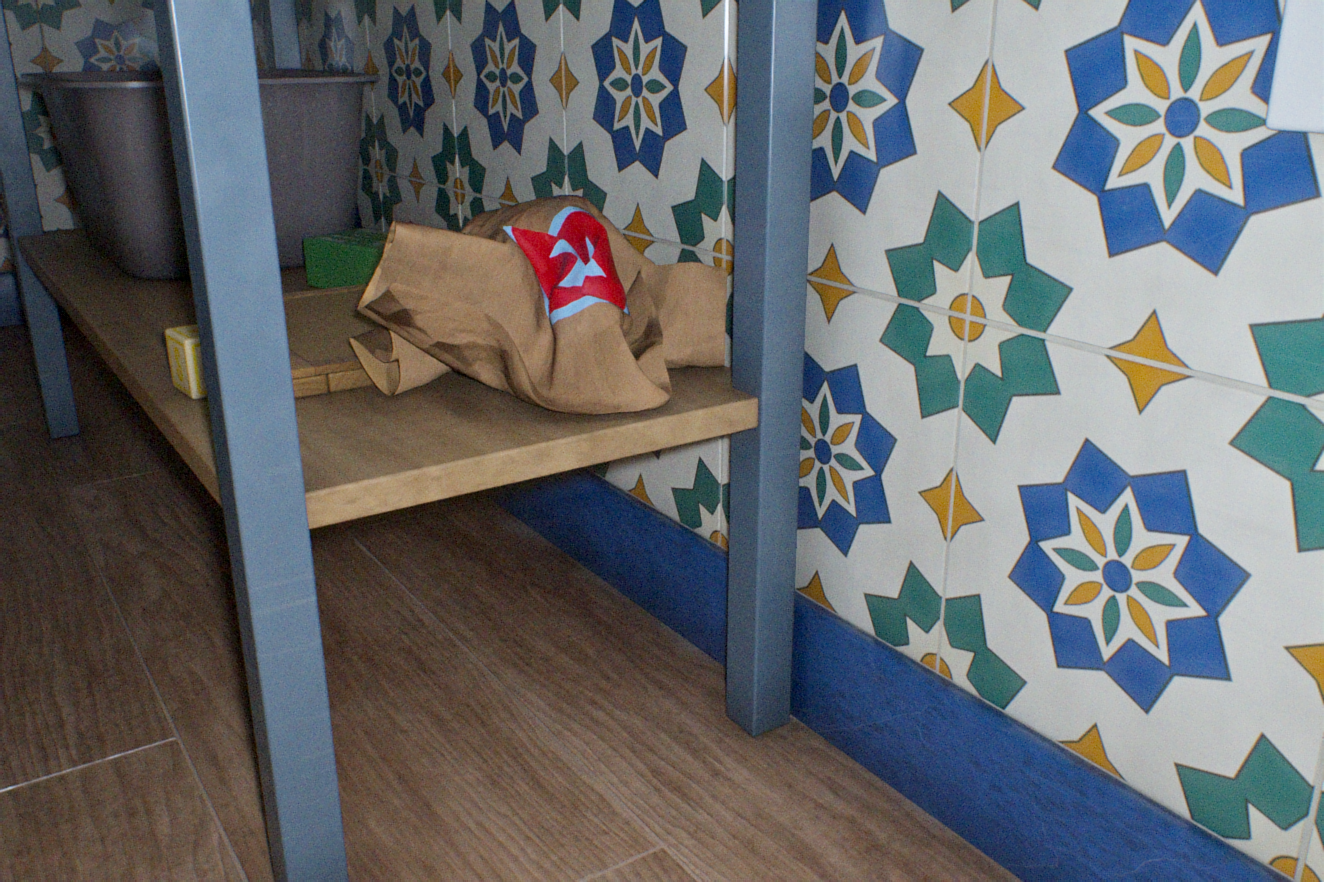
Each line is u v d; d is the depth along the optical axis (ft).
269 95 3.093
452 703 2.476
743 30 1.958
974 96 1.765
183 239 3.113
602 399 2.040
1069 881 1.858
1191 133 1.487
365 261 2.899
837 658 2.257
